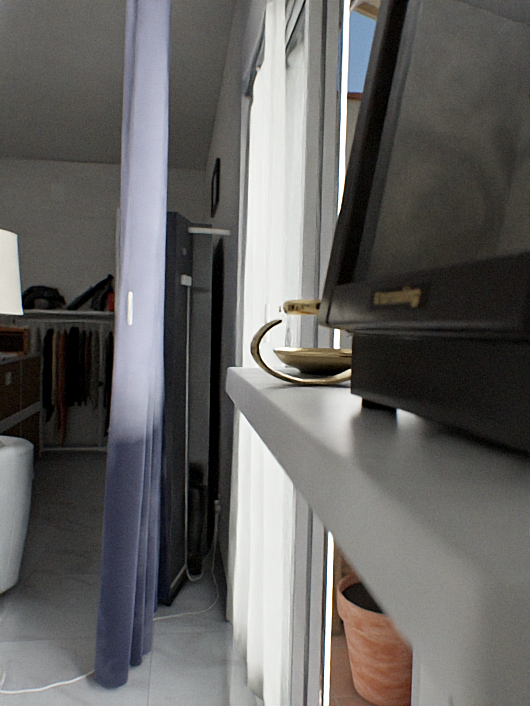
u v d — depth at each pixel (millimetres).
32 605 2567
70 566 2987
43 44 3192
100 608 1977
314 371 380
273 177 1618
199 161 5393
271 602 1674
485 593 72
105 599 1963
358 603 2001
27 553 3141
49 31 3047
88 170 5524
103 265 5581
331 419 196
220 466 3149
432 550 84
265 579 1711
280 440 205
